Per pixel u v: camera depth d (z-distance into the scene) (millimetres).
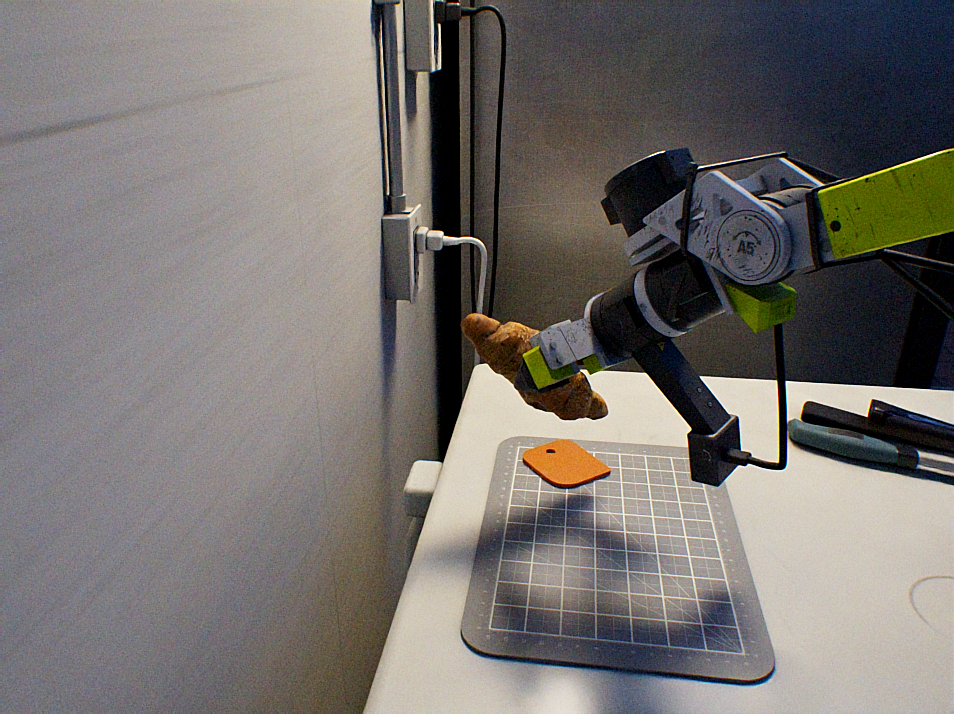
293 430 687
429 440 1380
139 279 430
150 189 436
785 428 536
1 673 340
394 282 985
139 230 428
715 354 1301
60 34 355
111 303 405
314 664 786
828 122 1129
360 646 969
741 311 496
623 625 554
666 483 721
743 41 1101
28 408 347
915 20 1061
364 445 934
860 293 1226
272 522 649
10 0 323
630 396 890
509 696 501
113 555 420
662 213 500
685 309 528
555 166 1209
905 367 1276
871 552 634
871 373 1277
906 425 781
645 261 552
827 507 691
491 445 790
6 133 325
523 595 583
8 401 335
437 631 553
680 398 573
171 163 457
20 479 345
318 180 716
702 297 515
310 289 711
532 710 491
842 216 414
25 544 350
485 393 897
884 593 589
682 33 1107
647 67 1132
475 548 639
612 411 857
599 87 1152
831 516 679
